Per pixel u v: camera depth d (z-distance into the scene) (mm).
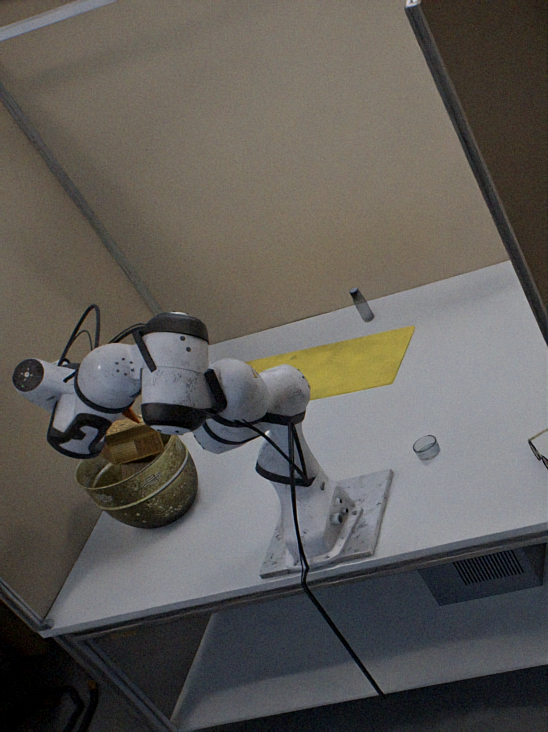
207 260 3354
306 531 2515
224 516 2839
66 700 3740
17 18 2947
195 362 2086
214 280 3398
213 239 3306
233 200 3218
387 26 2866
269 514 2775
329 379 3137
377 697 3240
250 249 3317
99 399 2155
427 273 3319
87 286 3213
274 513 2771
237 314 3472
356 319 3342
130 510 2785
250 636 3258
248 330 3508
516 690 3068
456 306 3186
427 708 3139
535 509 2428
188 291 3432
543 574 3004
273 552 2626
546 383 2755
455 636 2955
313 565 2527
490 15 2082
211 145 3115
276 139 3086
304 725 3266
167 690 3596
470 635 2938
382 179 3135
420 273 3321
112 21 2926
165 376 2061
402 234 3241
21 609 2706
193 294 3438
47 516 2870
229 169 3157
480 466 2610
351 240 3268
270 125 3062
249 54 2944
